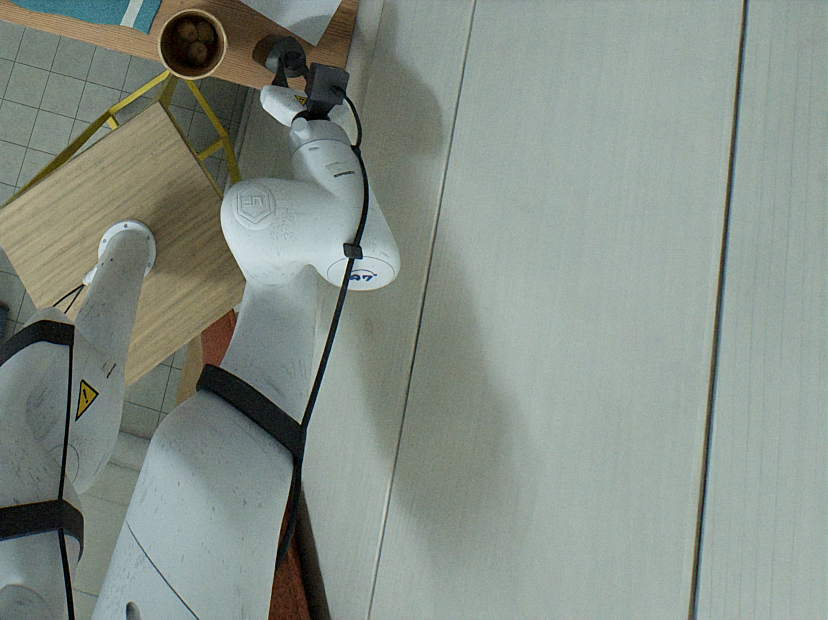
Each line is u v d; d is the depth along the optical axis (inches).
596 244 9.26
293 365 9.90
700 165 7.82
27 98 60.55
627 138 9.19
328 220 9.89
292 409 8.96
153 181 25.38
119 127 25.84
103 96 60.63
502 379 10.65
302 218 10.04
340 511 15.70
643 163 8.76
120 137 25.71
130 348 24.17
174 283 24.64
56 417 12.96
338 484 16.24
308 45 26.57
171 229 25.03
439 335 13.11
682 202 7.95
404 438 13.47
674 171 8.20
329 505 16.47
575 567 8.14
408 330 14.55
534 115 11.72
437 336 13.18
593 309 8.99
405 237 16.05
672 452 7.21
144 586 5.57
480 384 11.24
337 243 9.44
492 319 11.38
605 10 10.45
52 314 15.23
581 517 8.25
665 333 7.70
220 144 54.71
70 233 24.97
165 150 25.62
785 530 5.86
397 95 19.35
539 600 8.60
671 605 6.76
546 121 11.29
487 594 9.66
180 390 55.64
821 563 5.52
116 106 55.28
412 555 12.00
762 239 6.79
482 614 9.65
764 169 6.97
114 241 23.52
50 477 10.88
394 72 20.18
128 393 55.60
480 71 14.33
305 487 18.56
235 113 60.40
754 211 6.96
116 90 60.75
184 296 24.55
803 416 5.95
